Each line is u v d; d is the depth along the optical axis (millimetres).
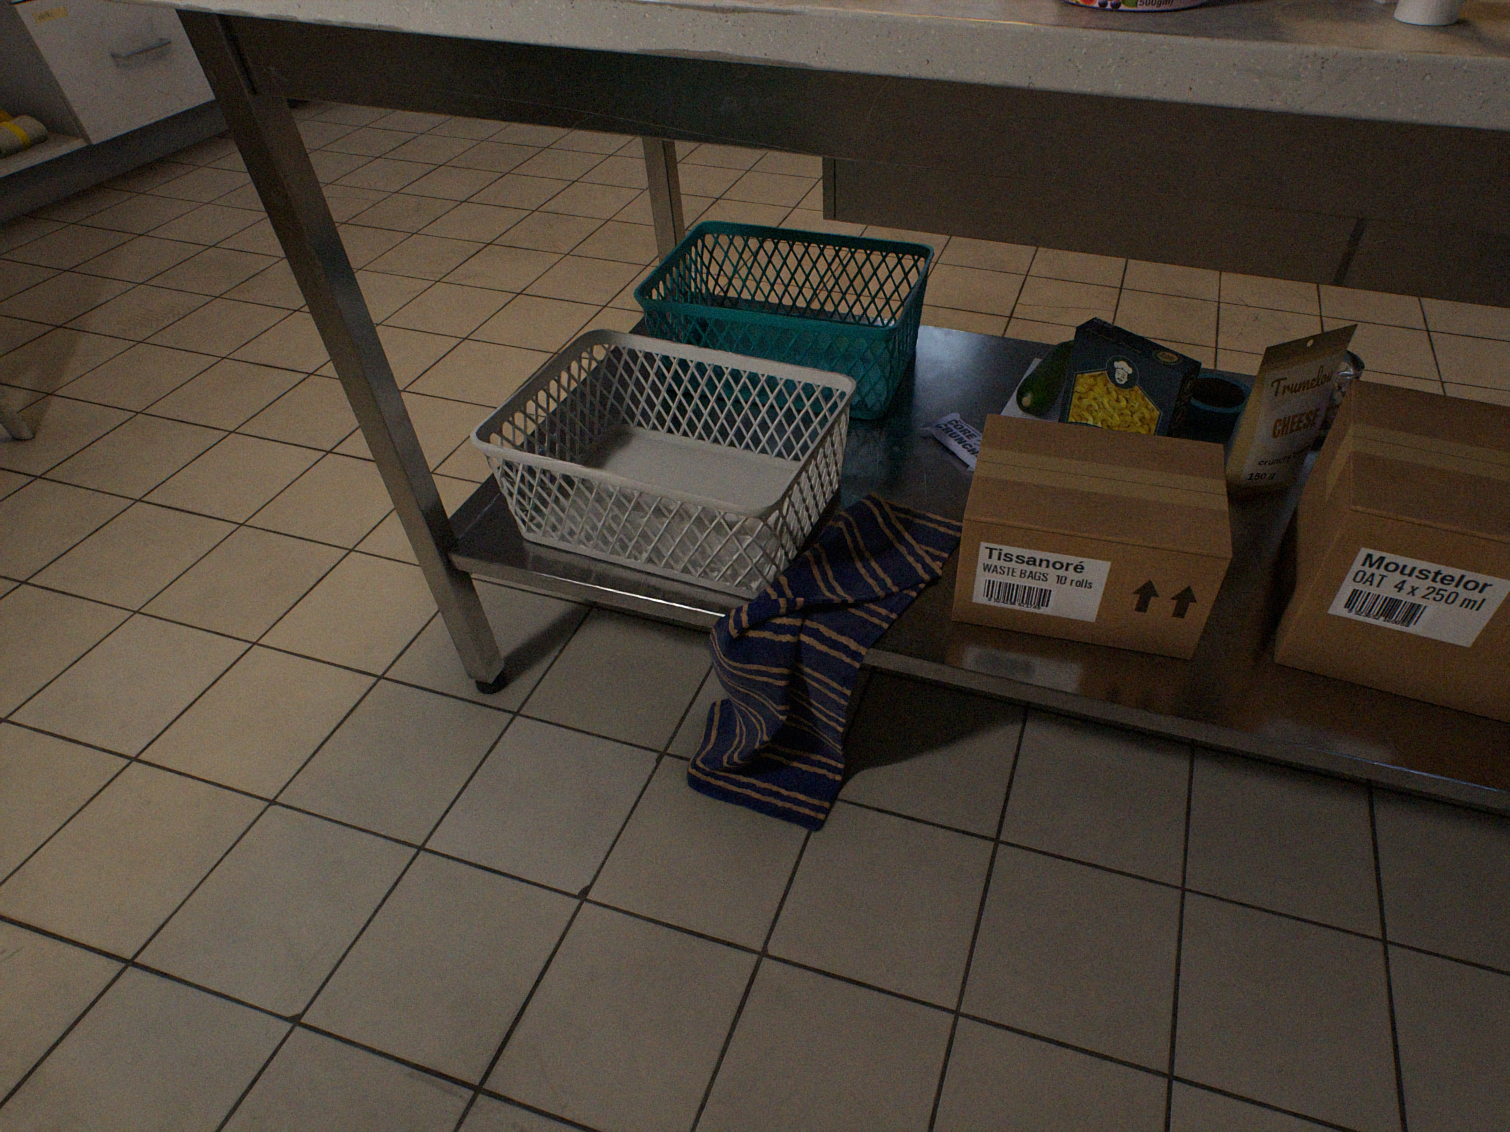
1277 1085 865
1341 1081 868
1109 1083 867
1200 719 869
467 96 650
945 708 1187
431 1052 886
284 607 1315
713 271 2067
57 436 1615
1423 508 774
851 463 1153
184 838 1051
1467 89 453
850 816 1074
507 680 1219
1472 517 765
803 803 1081
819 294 1987
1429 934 970
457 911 989
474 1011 914
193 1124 842
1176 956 954
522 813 1076
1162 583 861
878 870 1025
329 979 936
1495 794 816
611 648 1260
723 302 1406
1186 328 1886
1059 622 926
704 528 1057
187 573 1366
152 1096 859
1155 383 971
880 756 1134
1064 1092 861
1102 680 903
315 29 650
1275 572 1013
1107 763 1126
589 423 1216
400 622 1294
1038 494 883
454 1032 899
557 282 2031
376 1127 840
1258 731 859
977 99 554
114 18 2328
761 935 971
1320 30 479
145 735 1154
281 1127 840
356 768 1119
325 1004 918
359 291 837
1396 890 1006
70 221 2261
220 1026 903
